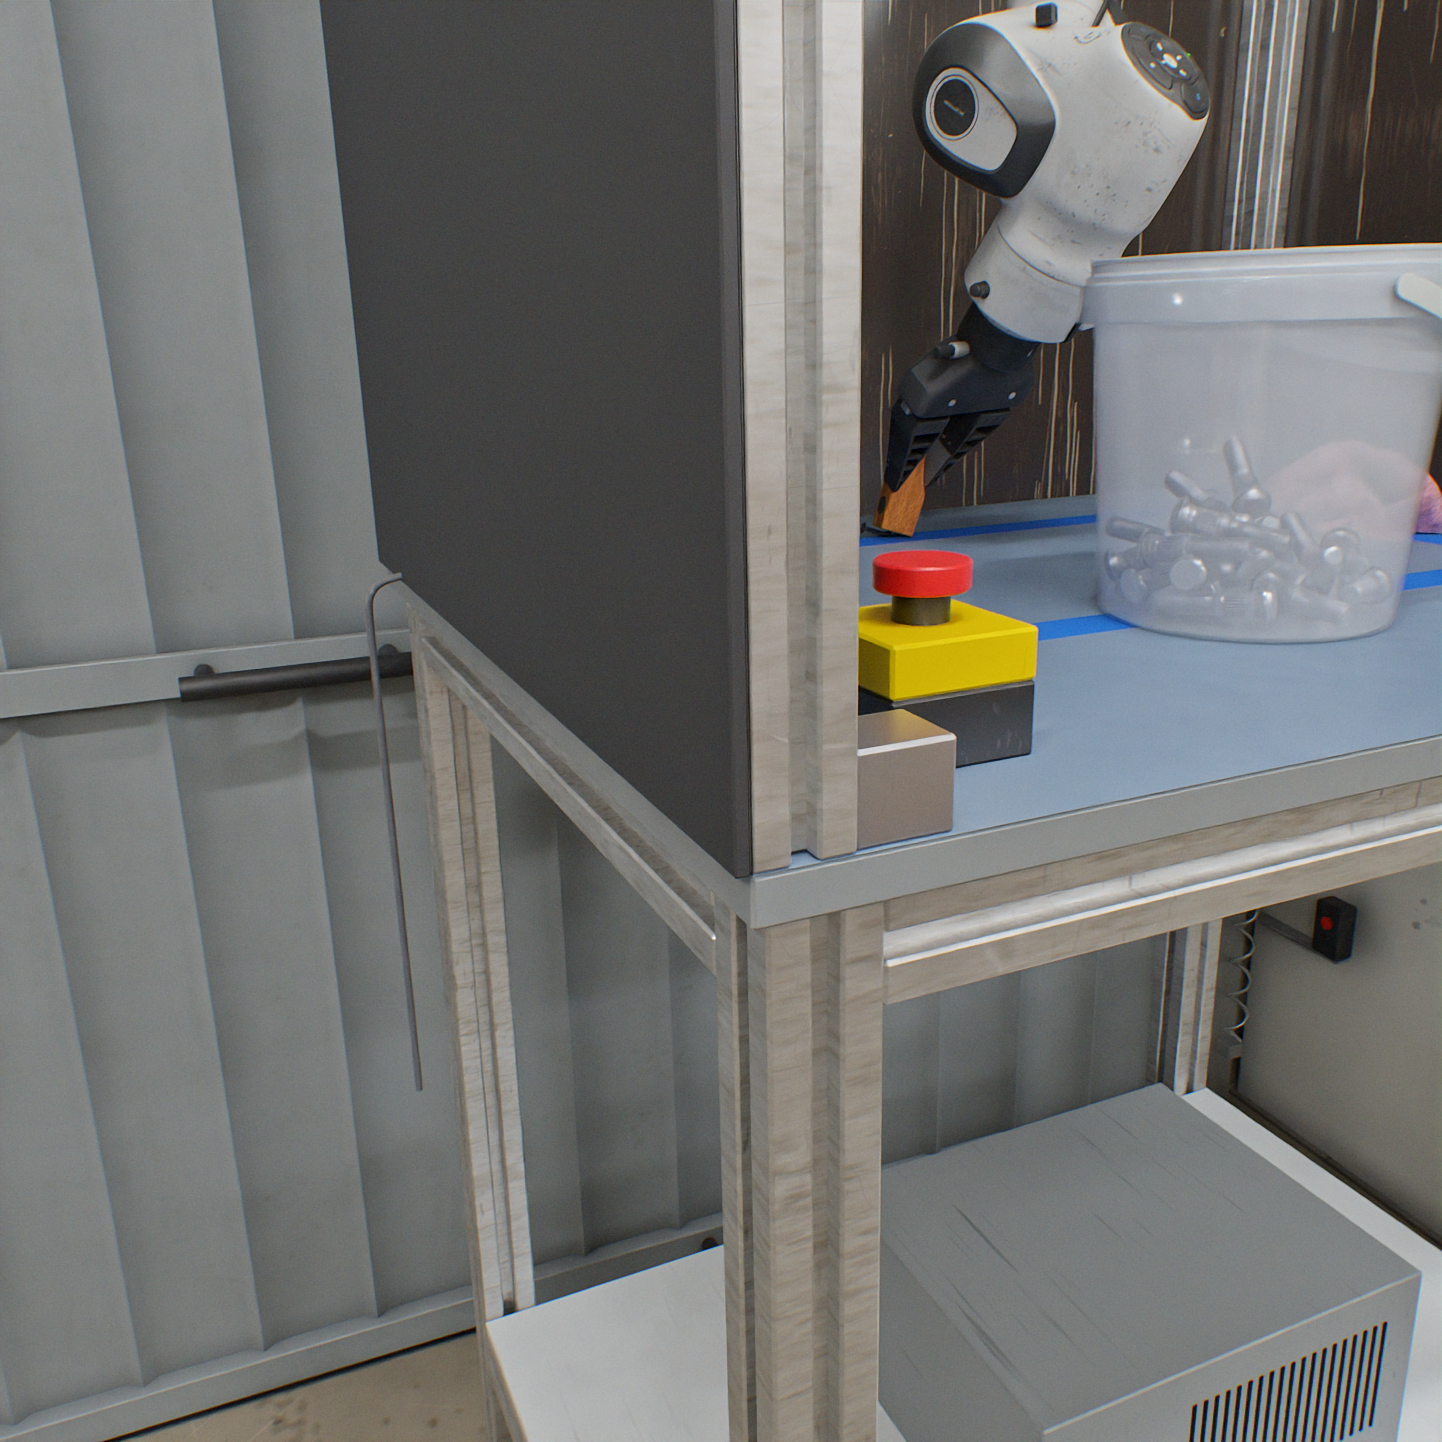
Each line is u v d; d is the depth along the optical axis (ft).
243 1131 4.272
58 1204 4.114
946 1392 3.097
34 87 3.321
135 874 3.931
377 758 4.114
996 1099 5.512
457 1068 3.630
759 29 1.150
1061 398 3.976
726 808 1.367
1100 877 1.635
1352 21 3.693
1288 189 3.957
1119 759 1.710
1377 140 3.672
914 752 1.434
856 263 1.246
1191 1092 4.806
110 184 3.437
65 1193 4.113
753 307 1.215
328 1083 4.347
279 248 3.625
